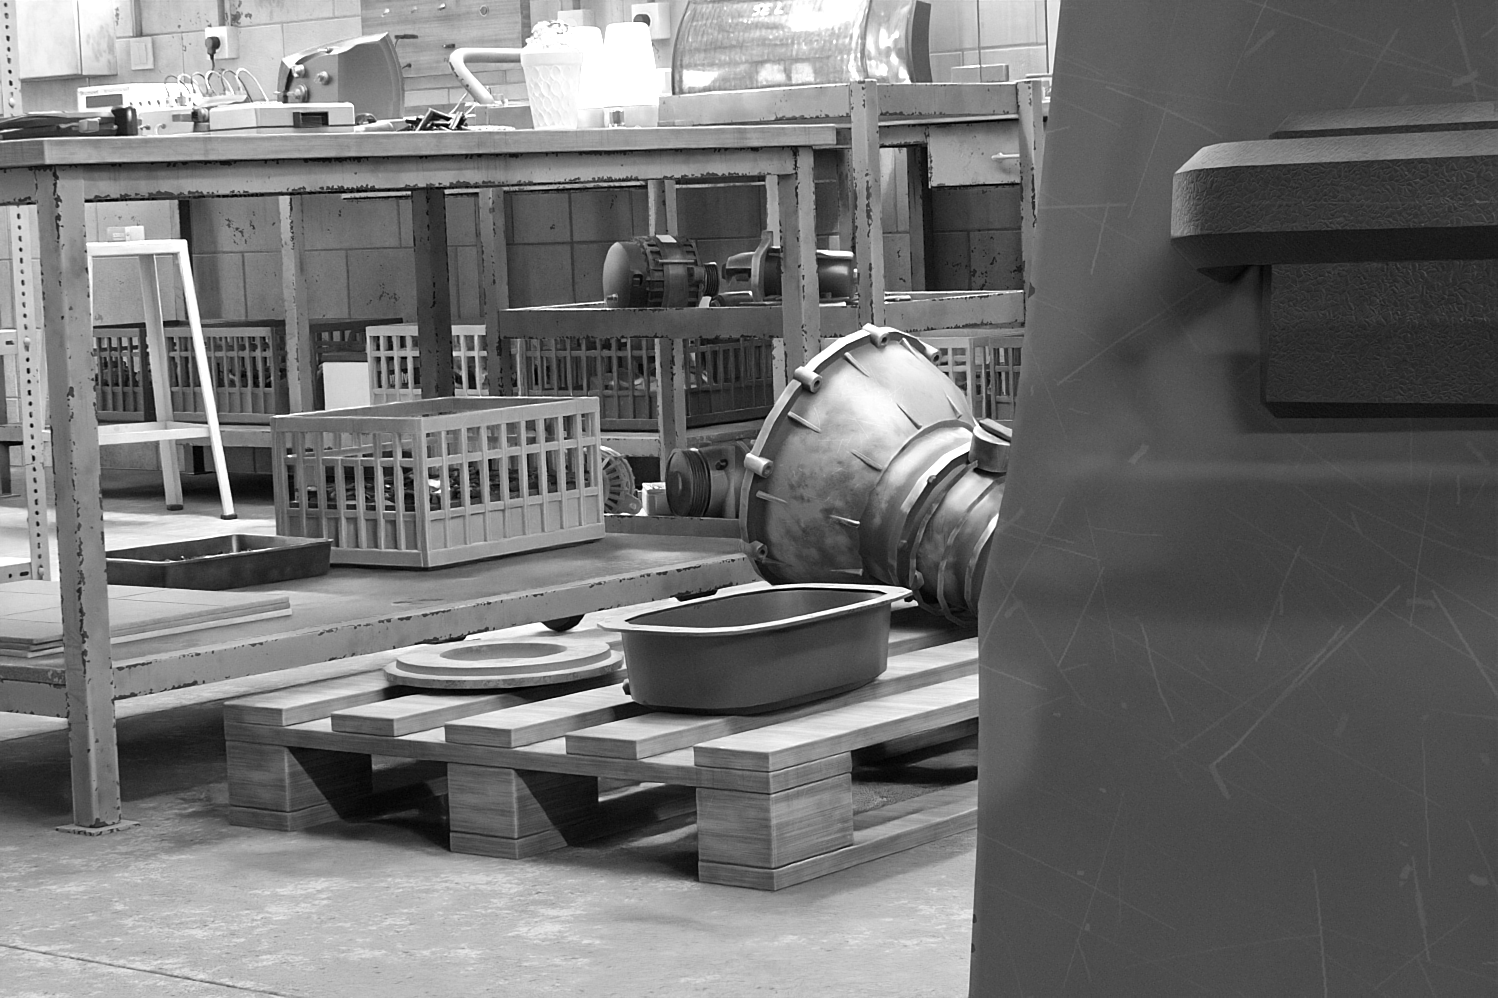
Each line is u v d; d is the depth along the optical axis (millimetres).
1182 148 762
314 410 8120
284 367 8196
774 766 3351
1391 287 715
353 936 3231
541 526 4906
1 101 5662
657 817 3758
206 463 9095
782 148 4778
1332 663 712
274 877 3533
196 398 8221
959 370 6877
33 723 4686
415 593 4453
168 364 8267
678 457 5335
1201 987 732
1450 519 701
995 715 768
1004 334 6947
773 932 3173
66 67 9087
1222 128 756
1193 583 737
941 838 3591
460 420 4743
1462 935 692
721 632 3517
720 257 7862
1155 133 768
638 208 8010
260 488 8504
